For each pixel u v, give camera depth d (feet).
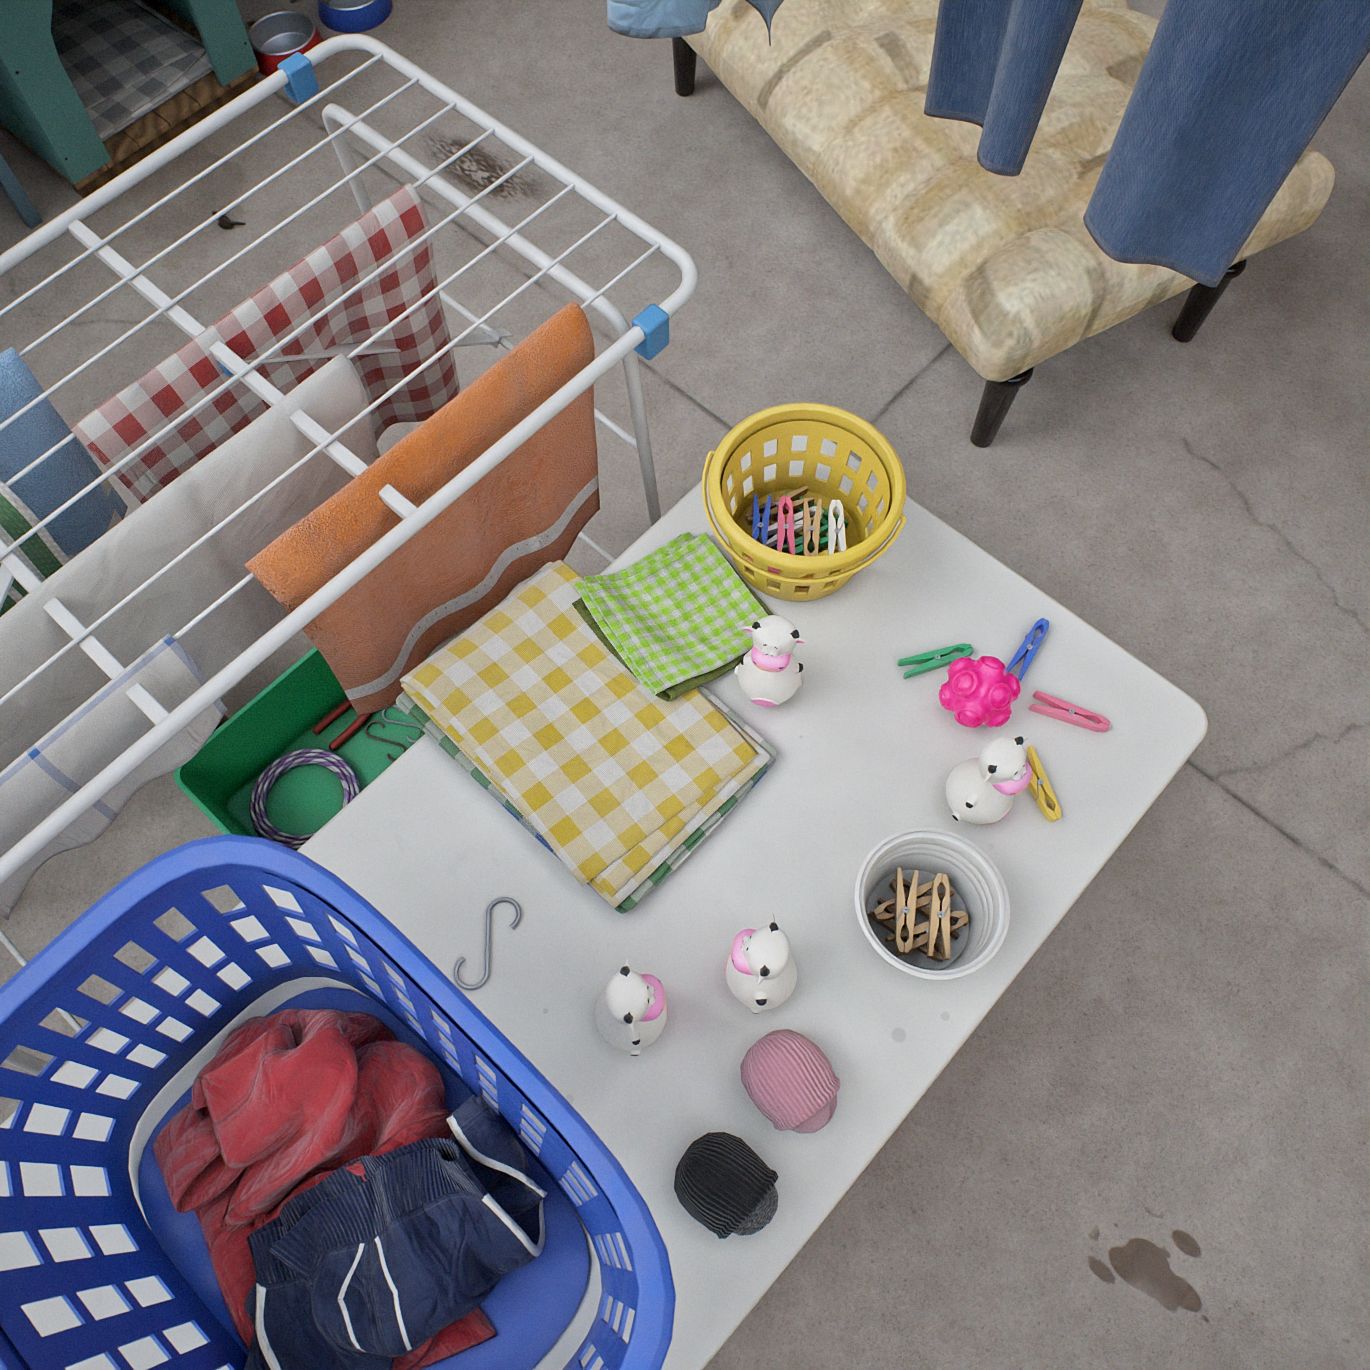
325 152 8.187
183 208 7.970
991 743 3.280
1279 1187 5.386
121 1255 2.918
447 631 4.323
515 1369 2.982
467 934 3.467
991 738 3.729
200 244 7.829
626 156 8.163
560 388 3.791
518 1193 3.041
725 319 7.556
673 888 3.524
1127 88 6.457
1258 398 7.289
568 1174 3.194
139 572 3.454
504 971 3.422
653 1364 2.323
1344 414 7.241
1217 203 3.947
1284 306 7.604
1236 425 7.202
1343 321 7.555
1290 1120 5.511
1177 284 6.217
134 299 7.631
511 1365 2.986
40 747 3.084
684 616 3.882
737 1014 3.370
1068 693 3.795
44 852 3.338
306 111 8.363
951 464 7.083
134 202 7.998
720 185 8.047
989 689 3.565
